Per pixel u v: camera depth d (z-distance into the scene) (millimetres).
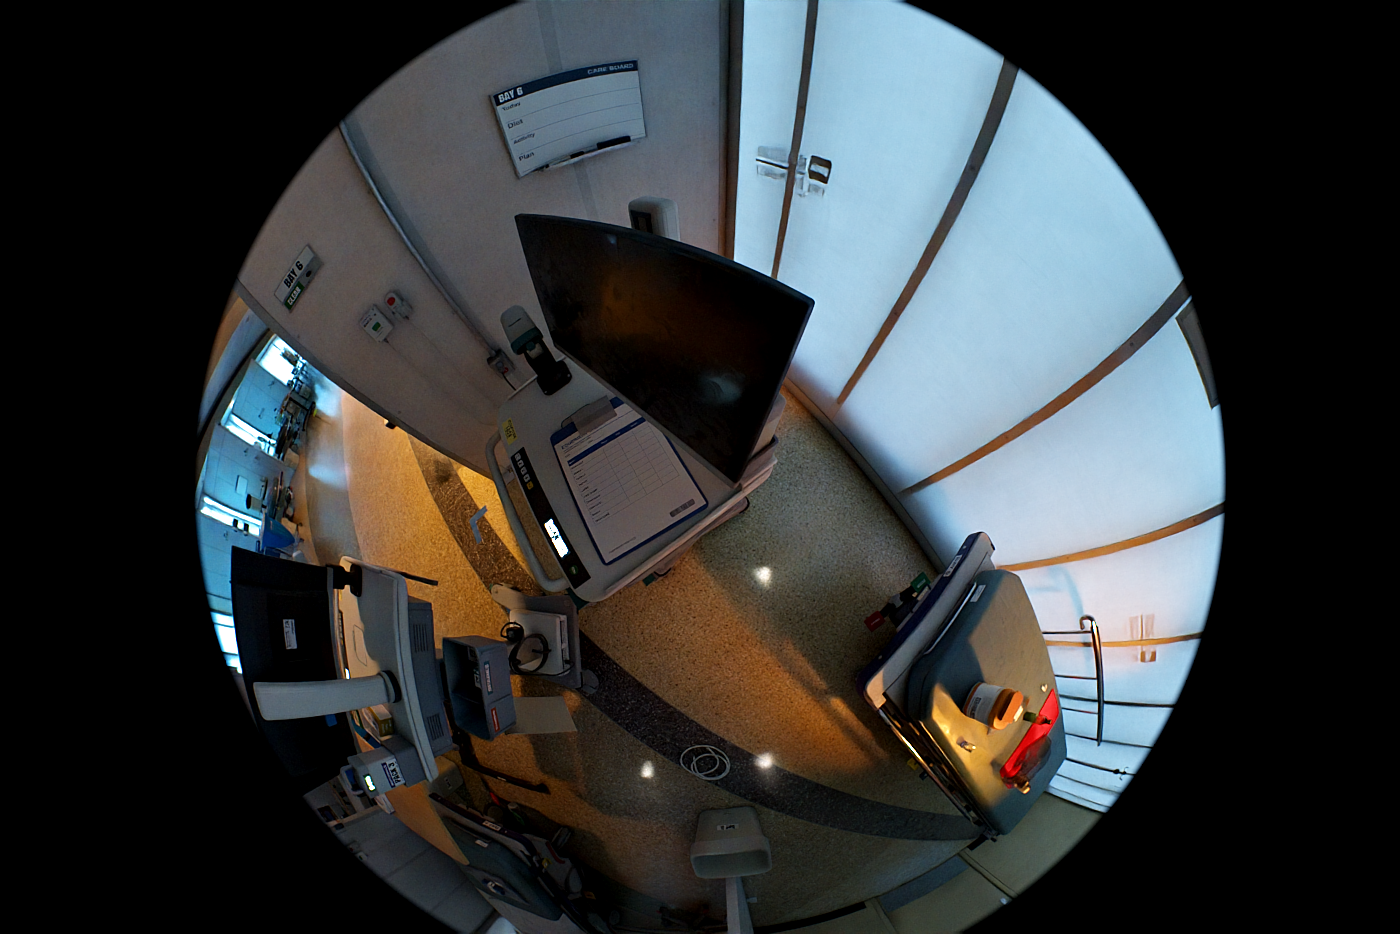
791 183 678
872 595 1315
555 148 411
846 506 1464
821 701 1151
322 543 1308
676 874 683
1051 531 561
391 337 521
